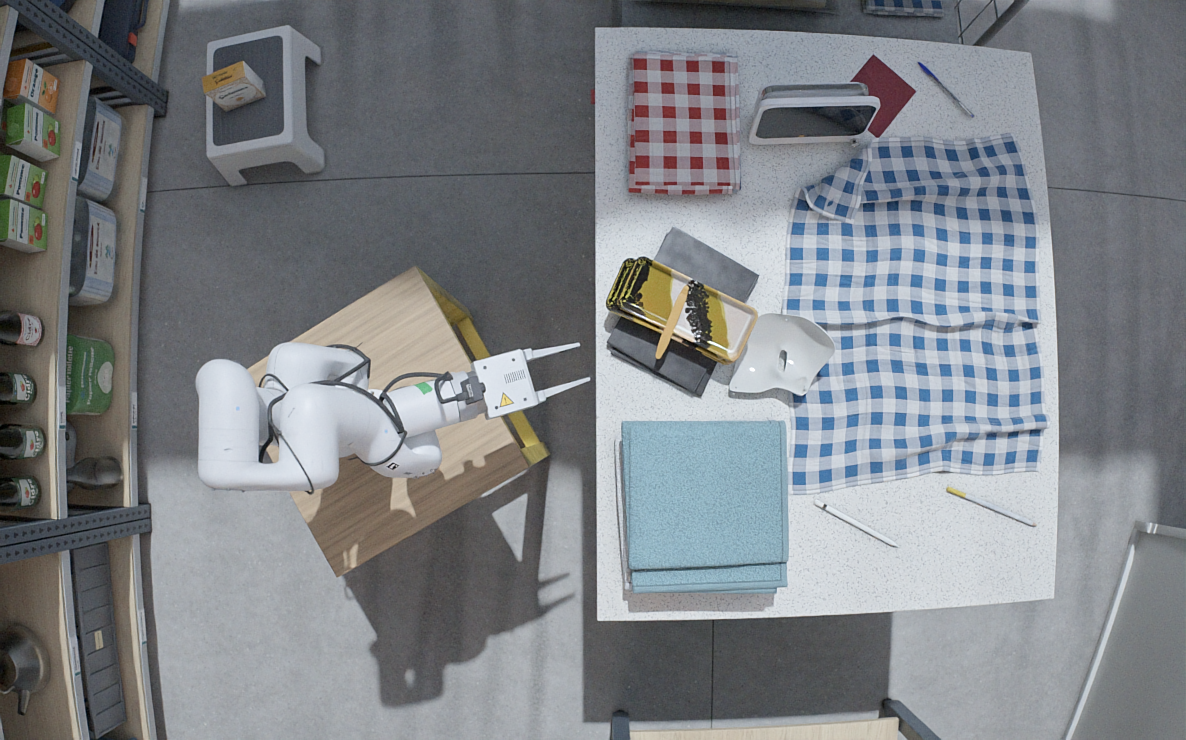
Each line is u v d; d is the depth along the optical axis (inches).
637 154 63.63
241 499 99.28
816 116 60.37
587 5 101.48
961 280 64.65
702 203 64.86
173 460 99.43
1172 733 77.11
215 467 47.11
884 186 64.84
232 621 98.74
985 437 64.07
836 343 64.44
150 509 98.93
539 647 98.73
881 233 64.75
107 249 91.63
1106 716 91.42
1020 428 63.34
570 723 98.40
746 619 98.87
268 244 100.38
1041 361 64.39
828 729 90.61
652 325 62.39
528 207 100.55
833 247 64.71
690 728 98.39
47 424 78.73
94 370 90.19
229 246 100.37
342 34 101.34
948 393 64.33
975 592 63.82
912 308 64.54
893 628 98.82
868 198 64.09
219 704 98.34
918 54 65.35
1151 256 100.51
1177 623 84.05
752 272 63.95
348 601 98.87
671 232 64.04
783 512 59.69
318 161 98.86
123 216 95.36
